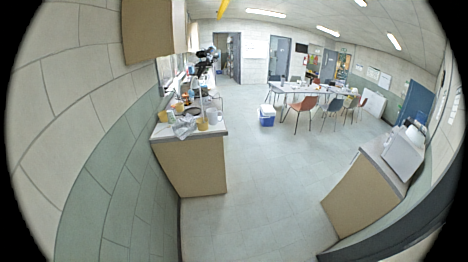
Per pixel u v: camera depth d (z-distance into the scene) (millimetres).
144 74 830
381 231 241
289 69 5256
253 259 807
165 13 472
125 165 534
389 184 441
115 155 465
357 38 2642
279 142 2242
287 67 5260
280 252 839
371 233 337
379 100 2932
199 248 891
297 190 1440
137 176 630
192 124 1008
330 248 688
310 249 798
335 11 1508
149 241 492
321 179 1530
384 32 1079
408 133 409
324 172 1623
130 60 560
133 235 389
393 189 393
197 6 2256
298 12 2328
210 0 1970
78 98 242
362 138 2230
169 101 1491
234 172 1728
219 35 6718
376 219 461
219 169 1191
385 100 2698
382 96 2902
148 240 488
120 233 311
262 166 1808
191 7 2261
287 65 5242
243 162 1879
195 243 931
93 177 287
